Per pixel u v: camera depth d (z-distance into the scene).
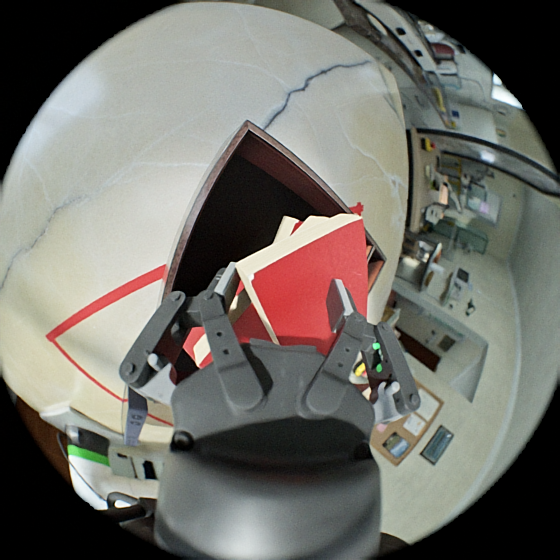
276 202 0.188
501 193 1.209
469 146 0.321
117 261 0.120
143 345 0.055
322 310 0.141
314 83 0.125
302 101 0.138
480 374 0.758
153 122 0.080
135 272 0.137
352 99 0.161
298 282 0.118
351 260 0.141
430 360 2.854
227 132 0.126
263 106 0.124
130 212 0.111
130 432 0.122
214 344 0.061
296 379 0.061
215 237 0.169
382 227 0.350
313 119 0.158
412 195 0.688
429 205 0.771
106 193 0.087
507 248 1.554
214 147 0.128
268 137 0.100
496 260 1.879
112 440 0.150
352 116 0.179
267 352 0.070
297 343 0.140
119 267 0.124
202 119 0.105
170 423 0.259
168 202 0.131
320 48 0.082
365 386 0.178
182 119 0.095
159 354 0.061
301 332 0.137
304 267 0.116
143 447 0.244
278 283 0.110
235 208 0.167
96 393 0.128
